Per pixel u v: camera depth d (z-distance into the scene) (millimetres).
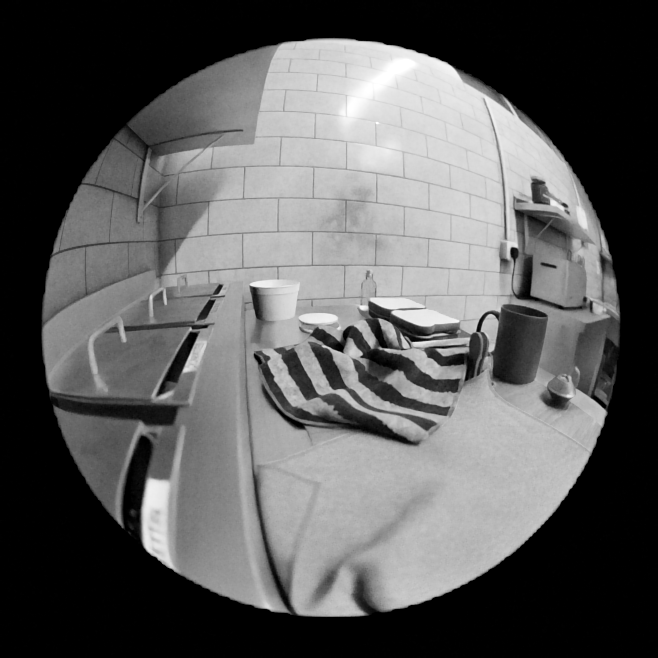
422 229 900
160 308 383
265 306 615
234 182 702
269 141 689
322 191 779
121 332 232
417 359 313
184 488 94
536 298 1044
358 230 843
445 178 869
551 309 879
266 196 740
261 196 736
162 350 223
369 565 102
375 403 301
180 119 352
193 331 291
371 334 397
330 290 872
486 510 147
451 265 970
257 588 52
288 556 112
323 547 135
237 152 674
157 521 68
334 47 581
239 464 116
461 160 864
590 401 246
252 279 798
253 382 352
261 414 285
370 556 107
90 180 213
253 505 134
